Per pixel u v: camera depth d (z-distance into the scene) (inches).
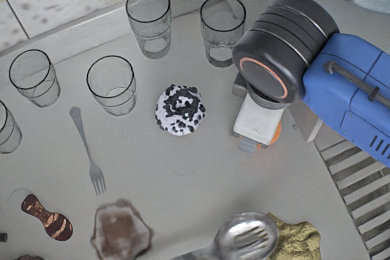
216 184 28.66
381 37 20.89
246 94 23.21
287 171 28.84
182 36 32.51
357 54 16.10
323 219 27.67
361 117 15.79
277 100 18.87
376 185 28.37
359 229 27.41
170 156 29.37
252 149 26.42
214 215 27.97
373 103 15.35
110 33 31.78
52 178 29.00
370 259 26.68
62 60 32.15
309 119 27.22
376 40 20.83
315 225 27.56
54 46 30.33
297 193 28.31
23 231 27.76
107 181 28.87
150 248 27.29
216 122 30.12
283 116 30.16
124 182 28.83
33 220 28.02
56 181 28.92
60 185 28.83
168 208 28.19
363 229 27.39
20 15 26.94
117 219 27.95
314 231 27.25
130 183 28.80
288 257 26.32
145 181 28.82
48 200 28.48
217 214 27.99
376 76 15.69
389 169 29.12
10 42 28.73
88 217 28.06
